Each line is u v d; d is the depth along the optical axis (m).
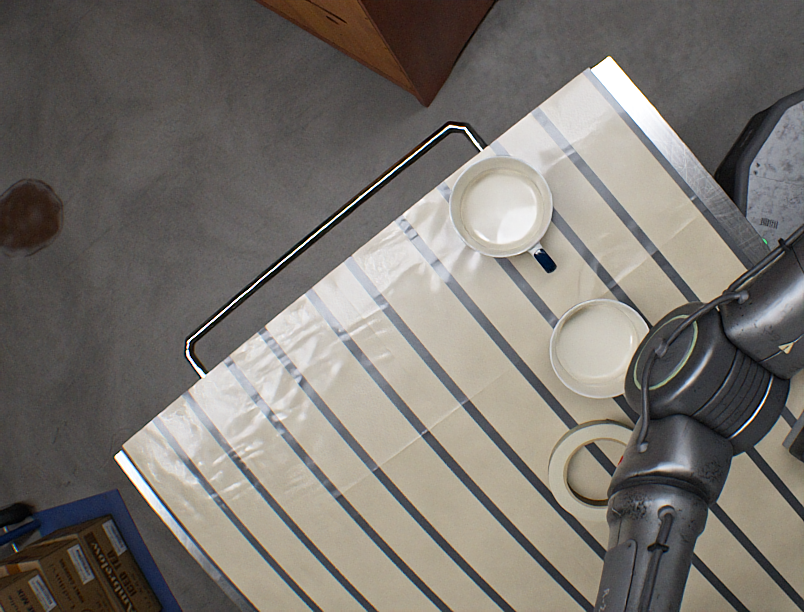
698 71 1.788
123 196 1.756
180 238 1.746
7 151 1.767
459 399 0.831
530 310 0.841
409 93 1.781
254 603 0.803
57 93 1.782
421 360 0.835
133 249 1.743
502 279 0.845
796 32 1.799
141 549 1.657
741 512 0.817
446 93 1.781
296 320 0.839
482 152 0.858
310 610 0.803
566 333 0.831
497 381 0.833
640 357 0.632
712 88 1.784
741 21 1.800
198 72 1.786
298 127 1.773
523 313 0.841
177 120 1.774
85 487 1.678
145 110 1.777
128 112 1.777
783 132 1.512
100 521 1.601
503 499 0.820
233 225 1.750
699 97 1.781
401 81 1.606
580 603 0.806
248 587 0.805
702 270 0.846
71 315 1.725
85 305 1.728
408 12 1.245
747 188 1.502
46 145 1.768
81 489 1.677
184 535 0.812
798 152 1.508
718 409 0.571
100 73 1.787
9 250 1.740
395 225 0.850
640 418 0.605
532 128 0.861
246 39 1.794
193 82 1.784
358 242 1.747
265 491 0.818
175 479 0.818
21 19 1.804
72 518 1.660
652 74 1.786
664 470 0.542
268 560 0.809
